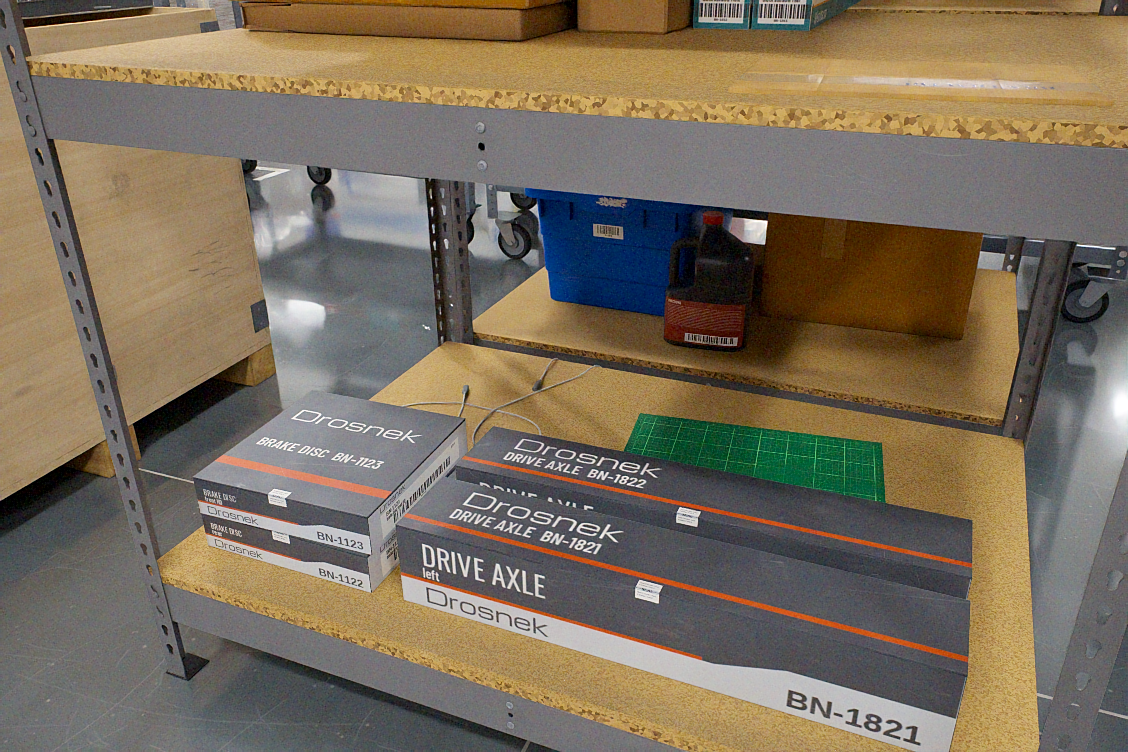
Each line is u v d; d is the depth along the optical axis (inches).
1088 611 31.51
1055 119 26.35
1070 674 32.75
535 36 47.33
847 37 45.97
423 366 78.06
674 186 31.17
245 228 87.57
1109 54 38.61
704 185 30.74
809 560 47.34
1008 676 45.34
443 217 77.71
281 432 57.71
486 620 48.89
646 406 71.10
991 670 45.71
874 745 41.61
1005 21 51.83
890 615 41.86
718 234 76.67
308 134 36.26
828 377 75.32
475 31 46.62
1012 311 87.63
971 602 50.26
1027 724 42.65
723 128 29.70
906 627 41.15
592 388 73.98
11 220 65.40
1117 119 26.20
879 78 32.69
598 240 85.82
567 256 88.13
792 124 28.87
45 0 72.12
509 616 48.06
